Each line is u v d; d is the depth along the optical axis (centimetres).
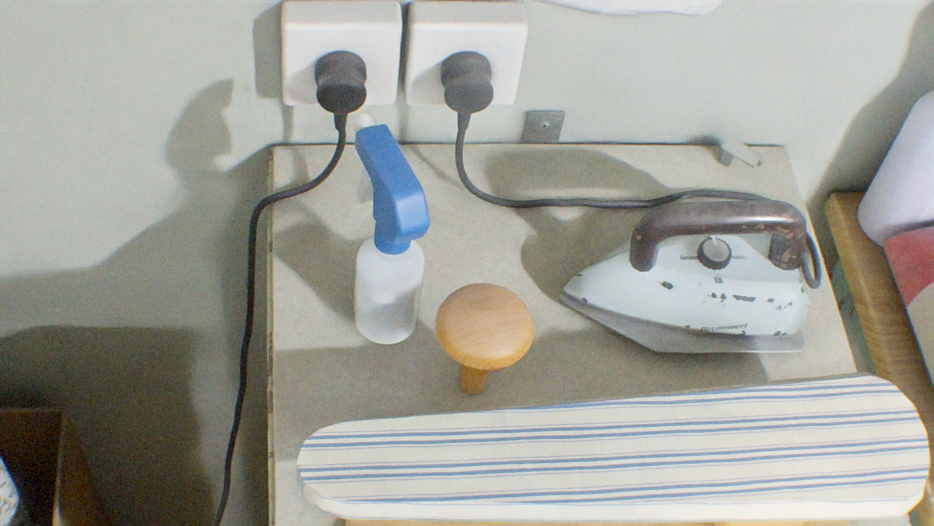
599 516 69.5
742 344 86.5
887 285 100.5
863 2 87.4
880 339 97.2
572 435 71.6
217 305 113.6
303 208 91.2
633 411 72.9
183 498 148.7
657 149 98.4
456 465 69.7
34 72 85.7
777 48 91.1
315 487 67.9
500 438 71.0
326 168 90.4
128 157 94.8
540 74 91.5
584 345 86.6
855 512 71.0
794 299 84.5
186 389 126.2
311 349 84.1
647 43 89.6
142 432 133.3
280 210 90.9
